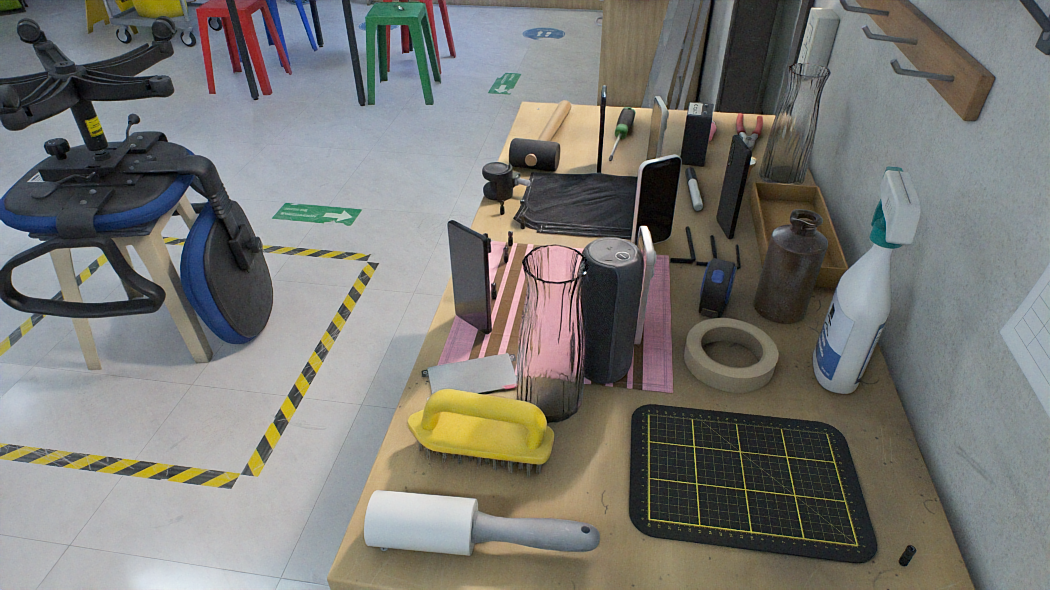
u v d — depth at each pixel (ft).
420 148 10.386
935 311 2.540
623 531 2.164
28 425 5.967
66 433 5.890
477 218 3.714
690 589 2.008
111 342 6.843
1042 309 1.907
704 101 10.563
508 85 12.487
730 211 3.460
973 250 2.312
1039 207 1.974
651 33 10.772
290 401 6.171
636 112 4.872
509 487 2.302
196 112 11.590
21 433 5.894
